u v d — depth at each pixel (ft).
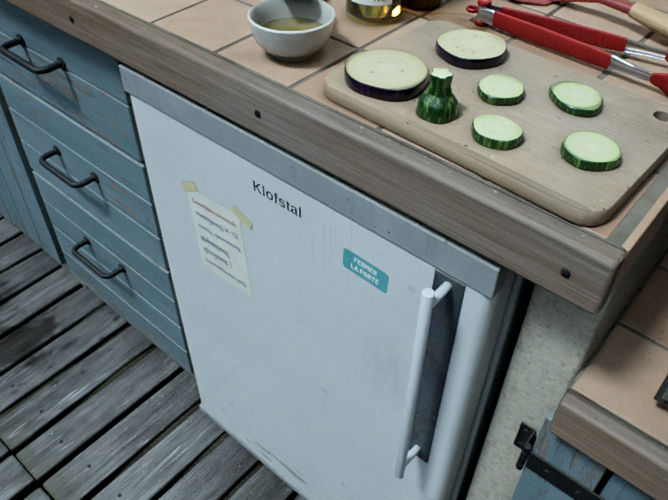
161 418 4.622
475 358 2.188
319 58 2.313
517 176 1.739
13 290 5.487
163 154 2.879
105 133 3.441
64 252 5.120
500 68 2.161
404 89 1.973
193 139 2.637
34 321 5.249
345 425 3.098
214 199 2.784
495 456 2.723
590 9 2.647
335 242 2.352
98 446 4.455
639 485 2.019
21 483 4.248
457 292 2.040
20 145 4.581
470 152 1.814
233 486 4.292
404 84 1.993
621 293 2.050
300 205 2.376
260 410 3.743
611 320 2.197
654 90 2.186
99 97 3.265
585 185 1.713
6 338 5.119
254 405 3.765
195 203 2.918
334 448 3.329
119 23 2.522
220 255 3.025
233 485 4.286
